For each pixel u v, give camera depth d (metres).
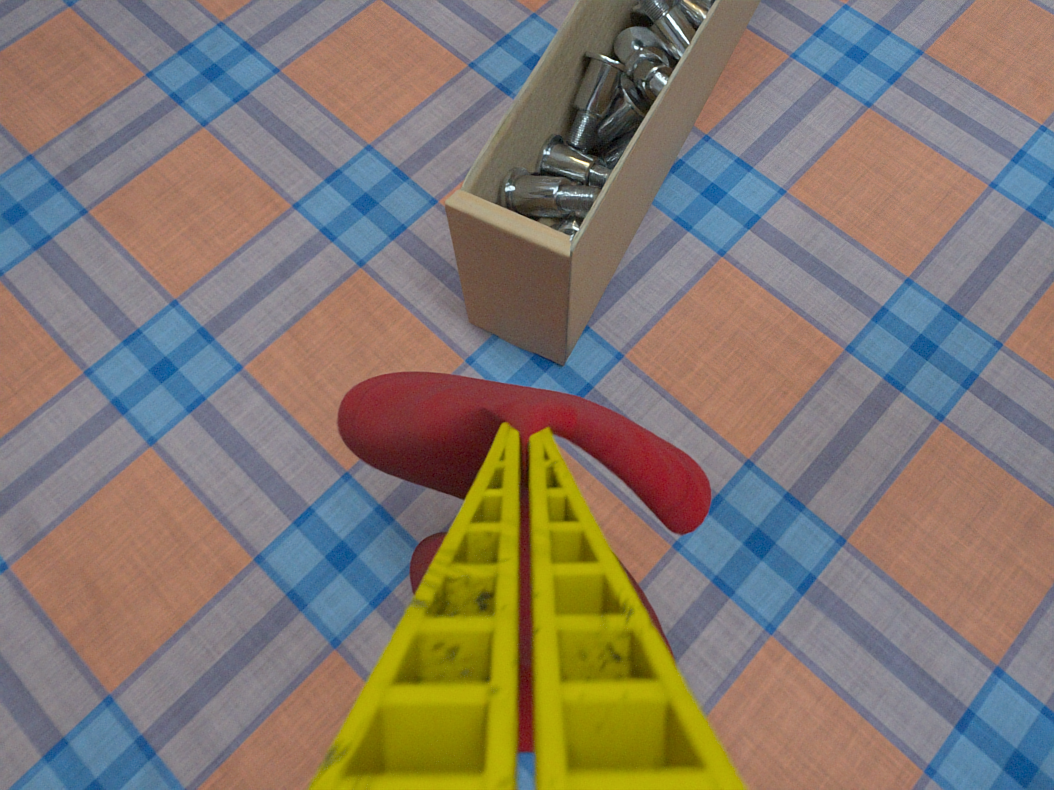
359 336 0.433
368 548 0.389
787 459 0.405
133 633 0.375
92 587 0.383
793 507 0.396
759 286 0.443
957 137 0.480
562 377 0.423
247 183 0.471
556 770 0.073
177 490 0.401
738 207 0.462
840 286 0.442
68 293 0.444
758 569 0.384
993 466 0.403
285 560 0.387
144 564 0.387
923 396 0.417
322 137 0.484
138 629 0.376
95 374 0.425
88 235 0.458
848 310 0.437
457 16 0.520
